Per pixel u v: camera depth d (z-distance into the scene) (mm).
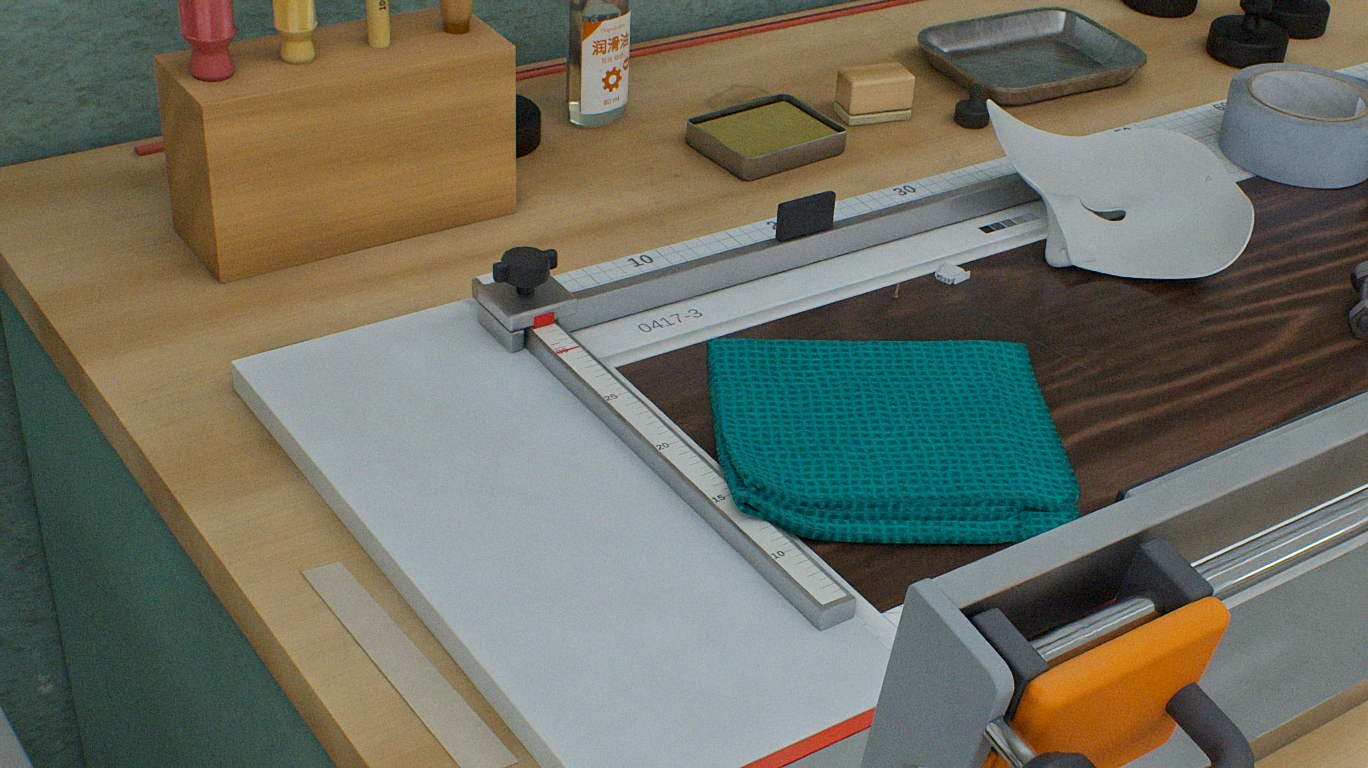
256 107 1034
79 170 1169
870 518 920
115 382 988
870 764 675
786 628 857
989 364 1042
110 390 982
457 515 898
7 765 756
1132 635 633
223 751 1054
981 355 1046
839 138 1286
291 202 1079
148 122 1218
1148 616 660
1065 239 1139
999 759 635
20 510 1305
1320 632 895
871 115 1337
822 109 1354
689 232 1185
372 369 992
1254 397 1060
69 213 1125
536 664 819
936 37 1444
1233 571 685
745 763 784
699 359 1031
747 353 1022
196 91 1027
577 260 1142
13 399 1259
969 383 1022
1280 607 908
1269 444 715
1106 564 668
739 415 973
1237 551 693
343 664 832
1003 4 1557
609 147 1270
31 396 1202
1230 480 695
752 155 1251
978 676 605
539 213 1185
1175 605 660
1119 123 1388
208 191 1047
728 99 1351
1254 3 1488
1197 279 1166
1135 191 1220
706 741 792
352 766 803
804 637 853
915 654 631
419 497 907
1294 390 1071
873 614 871
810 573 872
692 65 1392
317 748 895
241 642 953
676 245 1133
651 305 1067
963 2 1551
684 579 877
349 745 798
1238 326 1123
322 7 1253
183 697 1096
